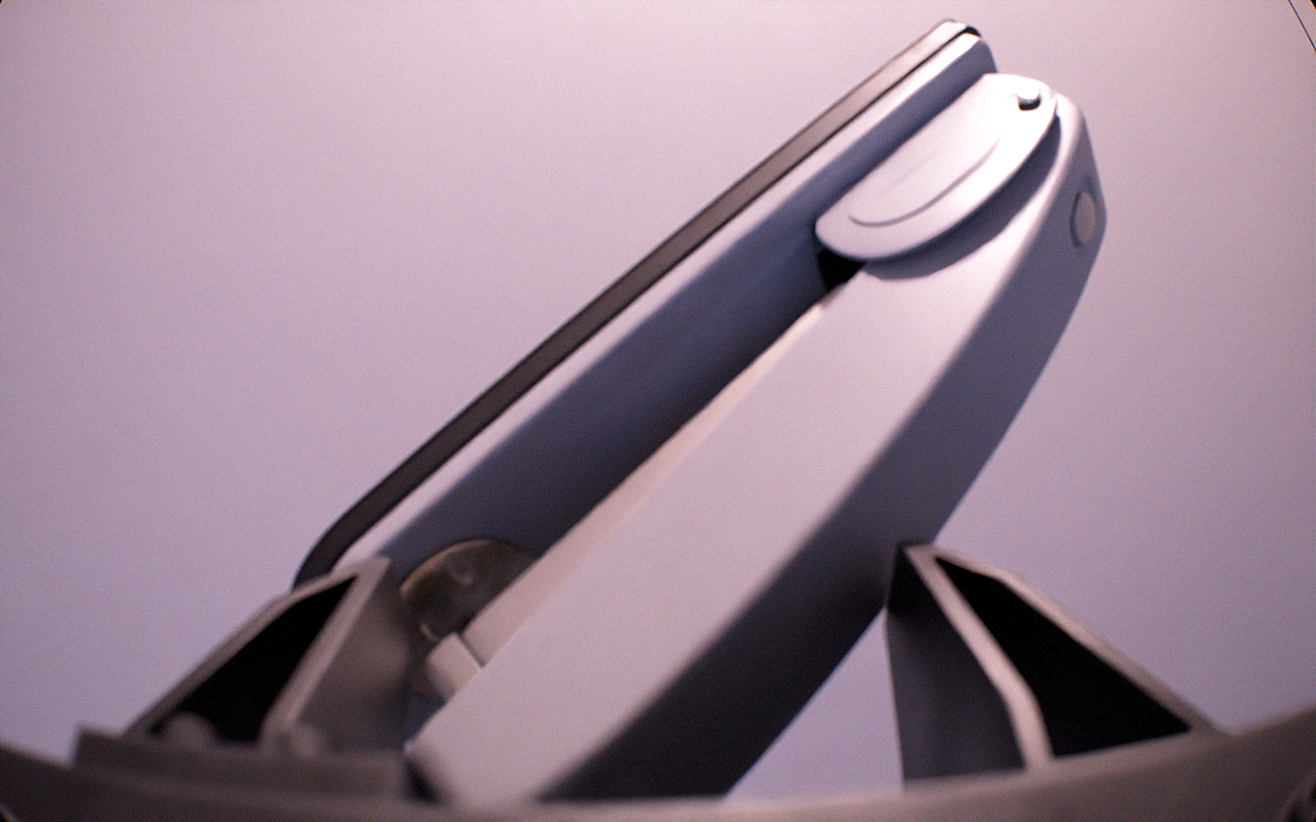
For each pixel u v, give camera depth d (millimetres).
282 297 434
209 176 434
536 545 142
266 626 100
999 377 128
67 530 426
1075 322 449
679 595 110
